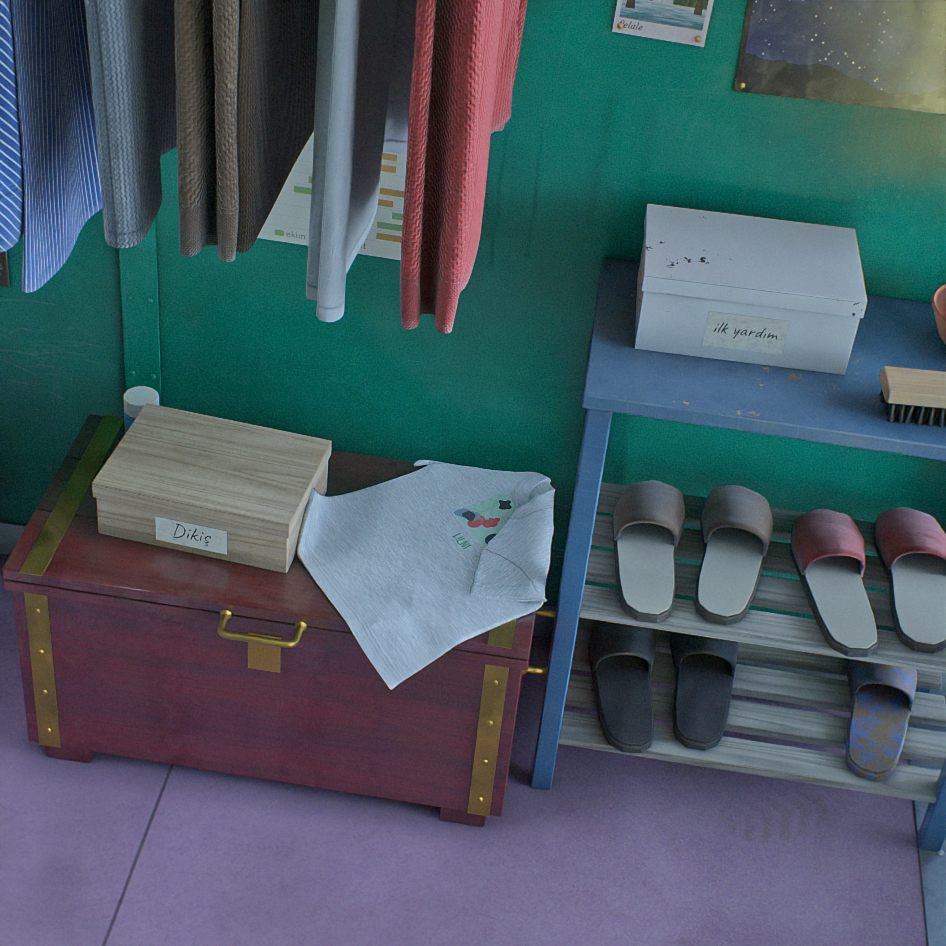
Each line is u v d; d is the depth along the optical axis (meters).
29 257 1.632
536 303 2.150
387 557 2.074
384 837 2.153
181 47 1.446
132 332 2.257
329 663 2.037
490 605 2.018
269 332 2.233
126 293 2.222
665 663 2.308
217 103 1.474
